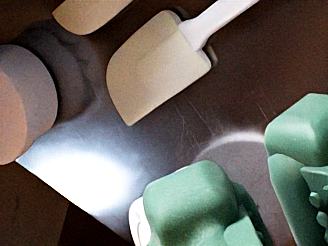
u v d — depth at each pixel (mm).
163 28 557
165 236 140
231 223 141
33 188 1349
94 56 611
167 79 571
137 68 579
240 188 148
